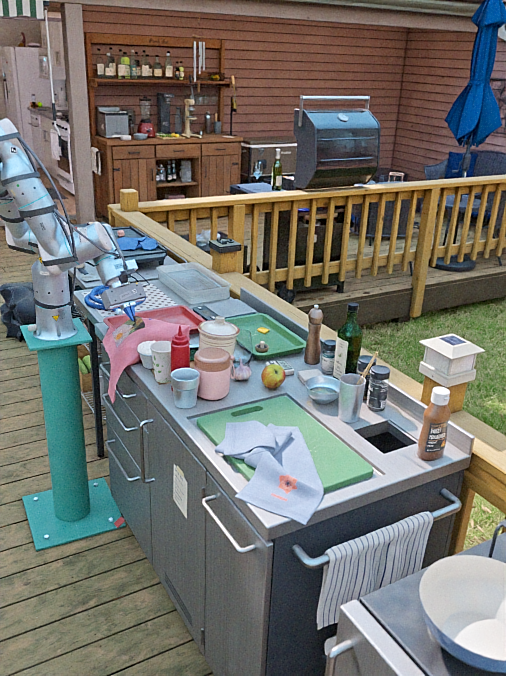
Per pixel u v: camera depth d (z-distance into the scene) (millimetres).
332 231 5174
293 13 6194
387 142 9205
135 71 6855
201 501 1743
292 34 7888
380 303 5550
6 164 1951
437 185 5295
